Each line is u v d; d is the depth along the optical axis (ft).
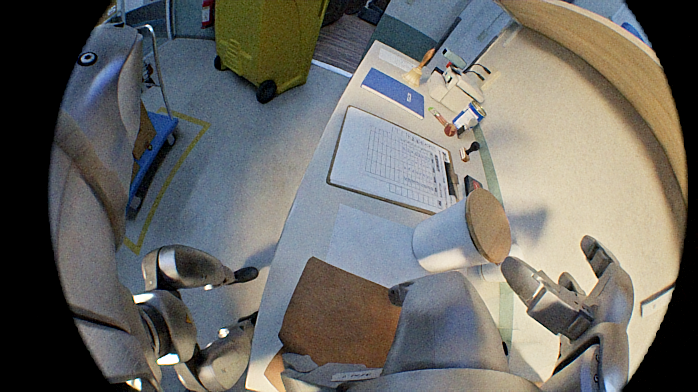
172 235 2.186
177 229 2.280
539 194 1.157
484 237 0.663
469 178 1.538
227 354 0.745
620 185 0.454
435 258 0.873
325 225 0.902
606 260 0.234
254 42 2.721
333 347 0.560
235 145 3.460
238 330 1.307
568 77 0.878
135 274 1.432
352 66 6.826
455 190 1.384
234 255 2.651
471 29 3.847
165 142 2.447
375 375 0.164
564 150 0.971
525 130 1.415
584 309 0.177
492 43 2.040
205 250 2.429
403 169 1.273
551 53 1.030
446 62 5.087
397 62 2.262
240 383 1.616
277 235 3.142
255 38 2.633
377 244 0.968
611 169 0.536
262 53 2.990
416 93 1.893
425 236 0.932
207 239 2.521
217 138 3.318
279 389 0.429
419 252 0.962
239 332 1.217
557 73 1.002
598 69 0.493
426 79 2.394
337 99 5.419
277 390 0.427
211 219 2.690
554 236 0.929
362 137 1.250
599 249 0.295
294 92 4.843
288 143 4.049
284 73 4.137
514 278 0.369
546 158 1.145
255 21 2.366
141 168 1.793
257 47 2.798
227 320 2.111
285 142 4.027
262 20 2.265
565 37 0.658
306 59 4.273
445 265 0.854
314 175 0.995
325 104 5.106
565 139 0.965
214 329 1.921
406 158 1.337
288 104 4.554
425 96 2.050
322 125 4.697
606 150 0.578
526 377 0.575
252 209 3.127
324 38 7.371
